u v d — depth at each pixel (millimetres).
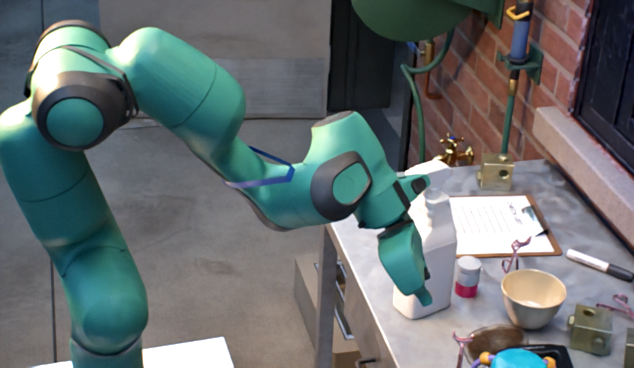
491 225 2092
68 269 1485
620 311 1851
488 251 2010
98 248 1491
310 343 3078
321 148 1494
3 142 1327
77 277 1455
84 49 1305
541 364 1486
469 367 1717
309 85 4268
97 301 1407
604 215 2163
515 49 2375
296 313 3202
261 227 3617
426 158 3251
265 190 1534
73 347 1534
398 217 1563
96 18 5248
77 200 1384
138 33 1319
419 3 2545
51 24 5159
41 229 1400
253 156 1526
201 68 1331
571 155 2186
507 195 2199
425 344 1765
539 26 2386
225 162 1481
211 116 1341
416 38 2593
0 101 4398
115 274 1441
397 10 2540
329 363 2445
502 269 1960
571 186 2250
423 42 3182
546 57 2366
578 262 1996
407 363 1721
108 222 1492
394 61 4909
